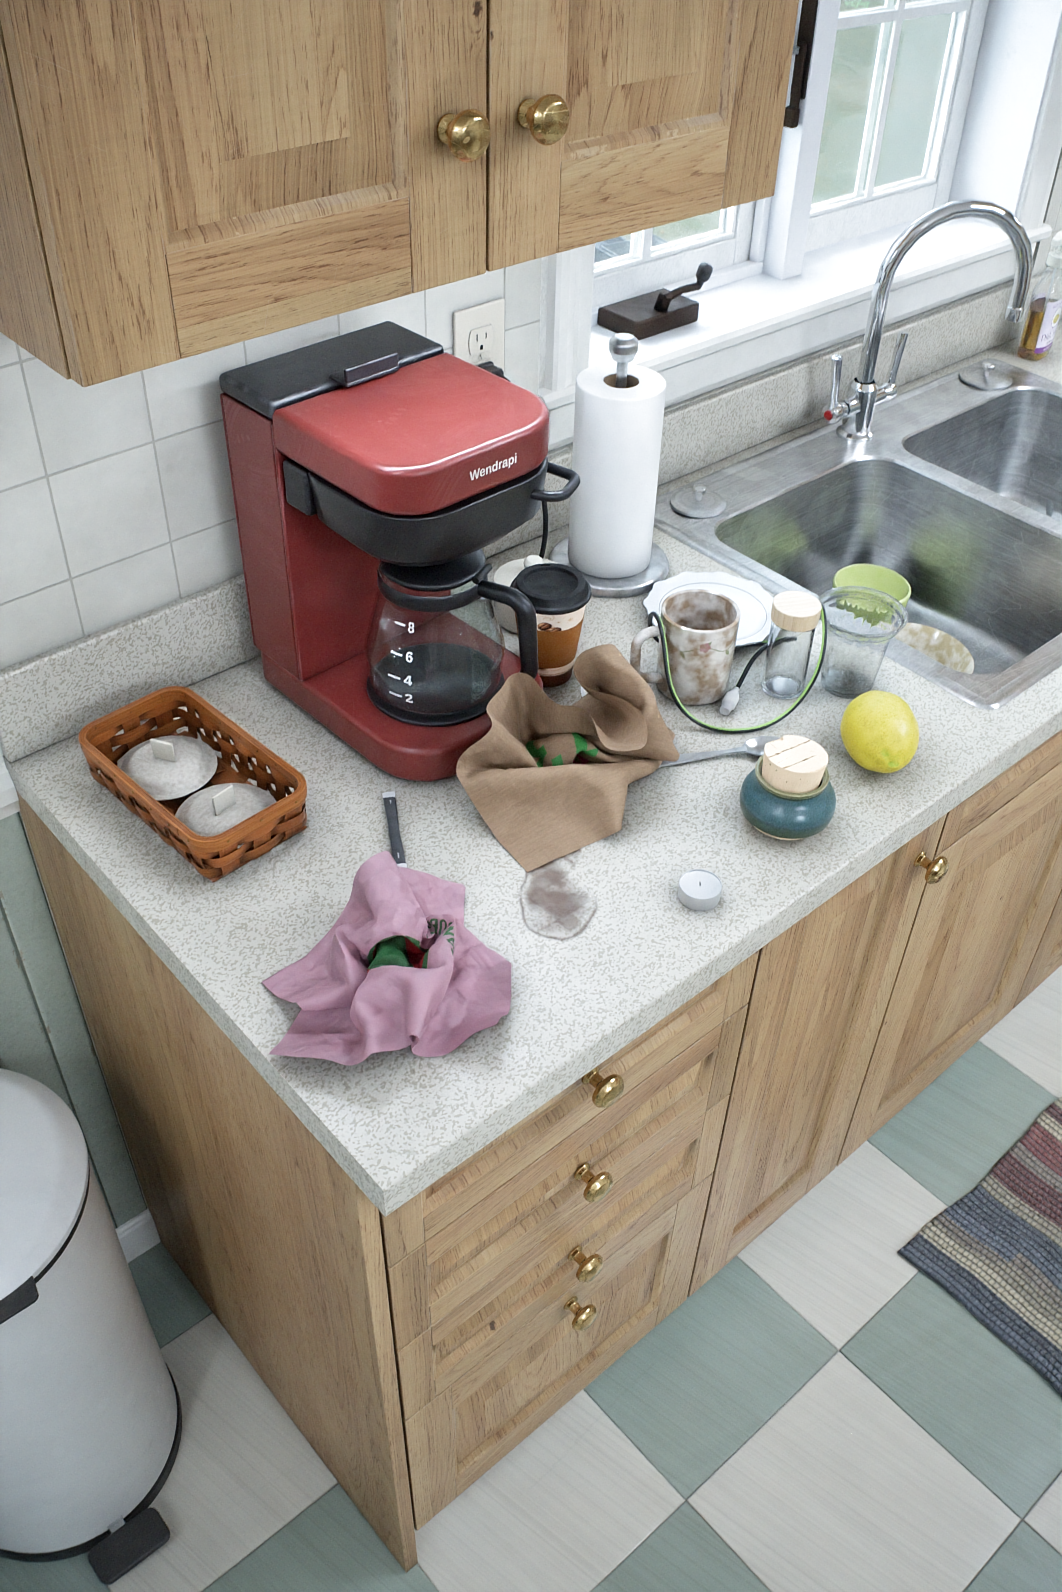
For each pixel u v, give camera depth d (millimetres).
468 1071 1027
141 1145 1659
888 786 1299
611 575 1549
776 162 1131
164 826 1185
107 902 1219
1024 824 1679
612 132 1002
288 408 1132
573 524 1538
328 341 1234
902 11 1797
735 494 1739
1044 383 2049
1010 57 1922
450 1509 1630
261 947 1118
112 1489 1529
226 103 782
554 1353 1507
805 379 1848
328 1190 1060
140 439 1214
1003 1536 1617
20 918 1427
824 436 1878
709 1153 1498
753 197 1135
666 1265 1611
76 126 729
